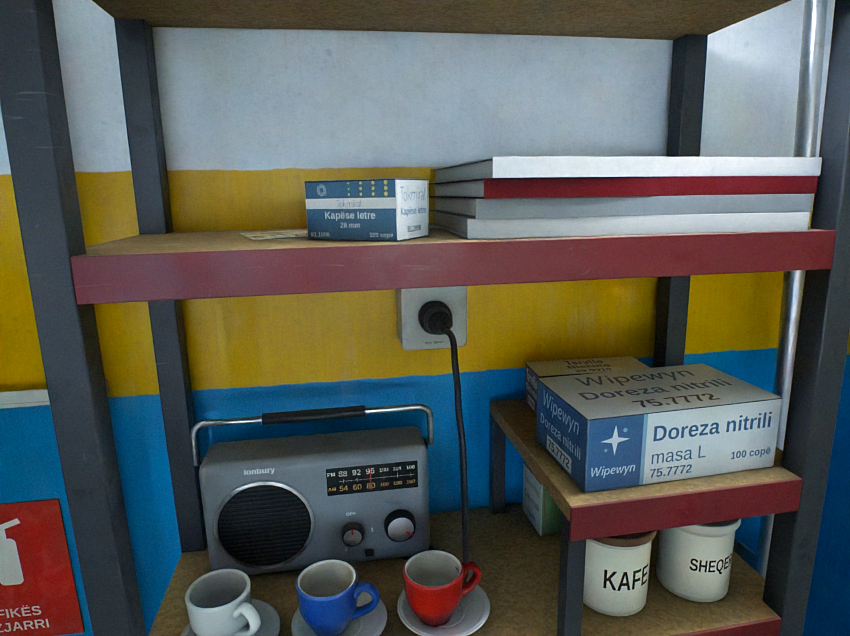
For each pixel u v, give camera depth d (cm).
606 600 58.5
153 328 64.5
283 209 68.0
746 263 48.1
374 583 64.6
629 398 55.8
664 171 46.9
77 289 39.5
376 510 65.9
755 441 55.5
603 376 62.5
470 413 77.8
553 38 69.1
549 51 69.4
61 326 39.9
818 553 87.5
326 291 42.5
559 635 54.8
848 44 46.6
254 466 62.5
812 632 89.2
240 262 41.0
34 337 66.2
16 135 36.9
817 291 51.3
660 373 63.1
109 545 43.8
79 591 73.7
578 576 52.4
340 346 72.7
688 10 58.6
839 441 82.8
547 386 60.0
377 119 67.7
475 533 73.8
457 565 58.3
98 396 42.5
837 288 50.2
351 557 66.6
